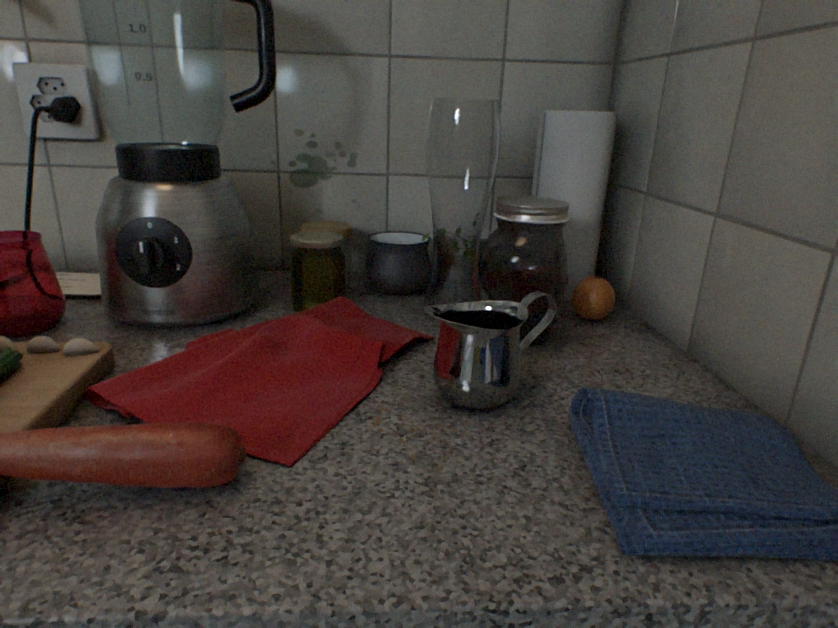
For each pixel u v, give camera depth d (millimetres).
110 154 792
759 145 500
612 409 423
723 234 548
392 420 457
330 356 540
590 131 692
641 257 710
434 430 445
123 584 296
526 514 356
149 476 349
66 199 808
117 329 621
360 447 420
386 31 761
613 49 786
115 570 304
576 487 383
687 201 610
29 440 341
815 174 438
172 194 590
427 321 673
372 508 356
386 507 358
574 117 690
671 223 641
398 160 817
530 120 809
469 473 394
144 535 329
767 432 415
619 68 778
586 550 328
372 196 831
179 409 452
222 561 312
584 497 373
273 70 608
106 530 332
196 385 471
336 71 774
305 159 809
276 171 813
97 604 284
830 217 424
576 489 381
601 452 393
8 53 745
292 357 537
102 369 505
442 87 788
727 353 541
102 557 313
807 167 446
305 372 518
